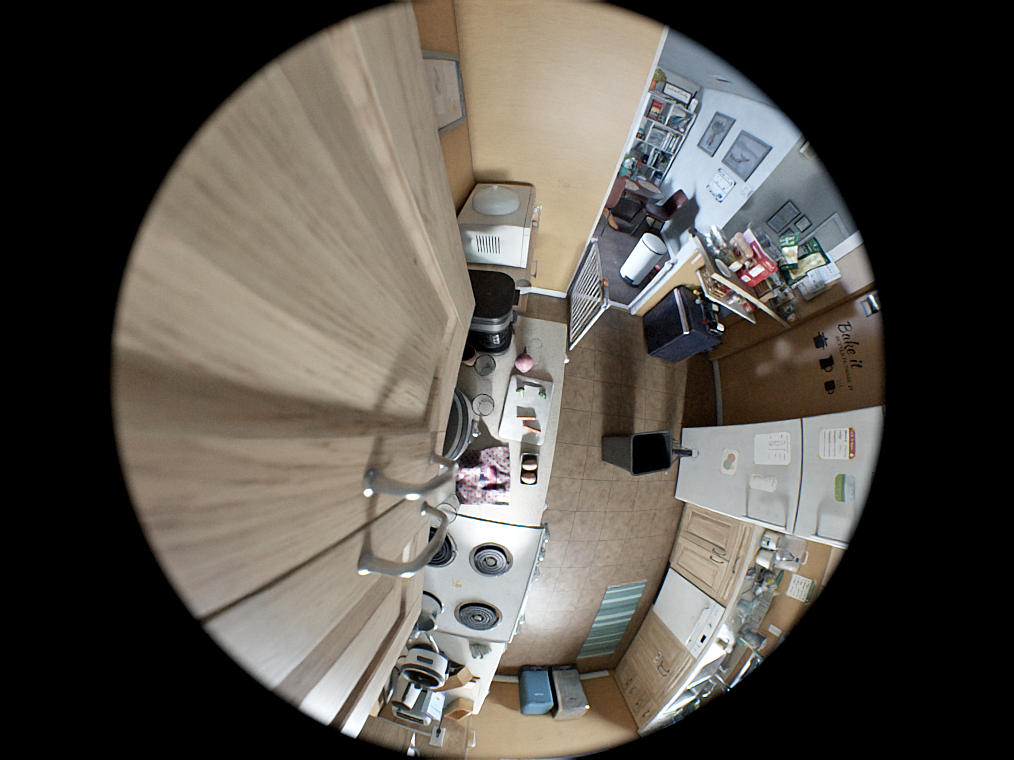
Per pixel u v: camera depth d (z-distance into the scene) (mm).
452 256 192
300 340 58
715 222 1198
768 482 518
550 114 469
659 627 730
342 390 90
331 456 78
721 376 1569
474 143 669
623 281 2000
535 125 539
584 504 1446
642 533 1320
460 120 466
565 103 400
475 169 832
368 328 99
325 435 75
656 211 1844
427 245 139
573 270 1551
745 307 931
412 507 184
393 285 112
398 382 145
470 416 662
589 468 1527
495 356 832
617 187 1451
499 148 691
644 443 1375
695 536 1003
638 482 1462
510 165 788
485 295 551
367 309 94
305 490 59
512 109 471
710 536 857
